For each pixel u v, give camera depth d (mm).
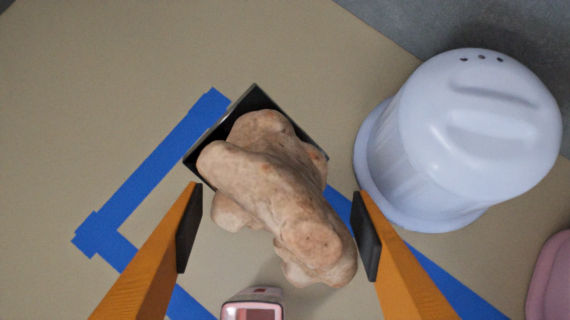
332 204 522
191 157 194
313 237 110
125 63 571
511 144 358
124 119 551
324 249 111
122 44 578
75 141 544
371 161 489
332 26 583
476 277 500
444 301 86
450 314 82
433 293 88
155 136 545
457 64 380
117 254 509
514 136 359
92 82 565
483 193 364
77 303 495
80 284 500
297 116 551
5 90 562
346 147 540
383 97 557
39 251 510
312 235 110
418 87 380
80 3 594
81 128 549
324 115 551
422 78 383
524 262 504
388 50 574
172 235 104
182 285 499
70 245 512
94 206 523
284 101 556
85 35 582
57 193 528
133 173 533
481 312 490
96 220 519
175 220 111
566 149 522
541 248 508
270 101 192
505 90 371
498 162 355
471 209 412
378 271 111
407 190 429
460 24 470
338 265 118
